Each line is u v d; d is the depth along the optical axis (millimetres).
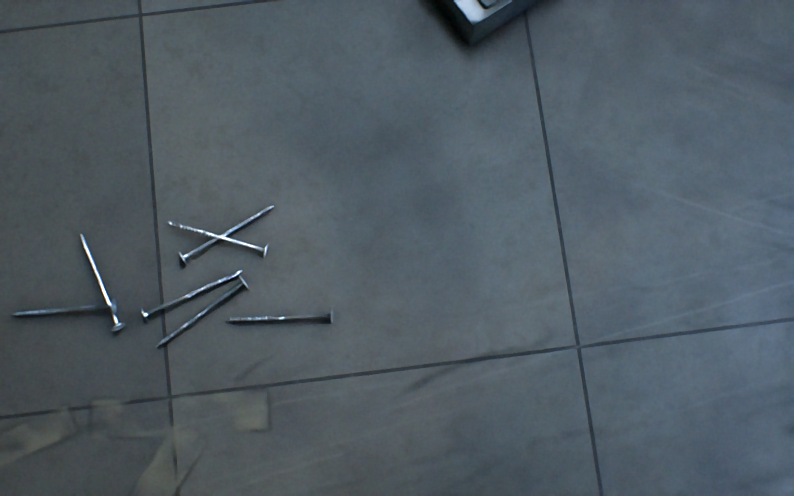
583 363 833
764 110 879
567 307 842
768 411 826
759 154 870
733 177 866
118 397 823
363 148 868
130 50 883
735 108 879
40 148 865
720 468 817
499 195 861
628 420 824
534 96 879
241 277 844
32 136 867
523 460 817
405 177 863
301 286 843
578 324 839
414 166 865
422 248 851
